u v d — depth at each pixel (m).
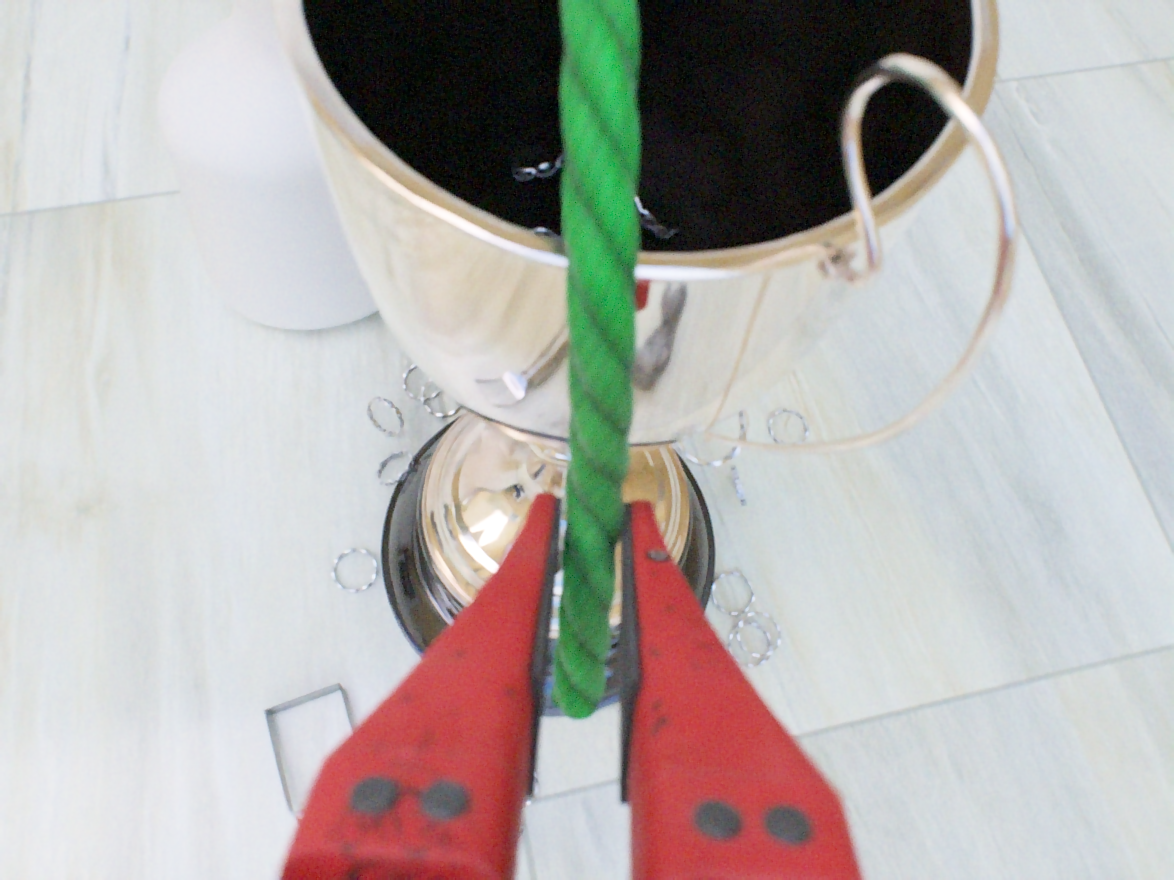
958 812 0.412
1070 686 0.437
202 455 0.447
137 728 0.400
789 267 0.133
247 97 0.349
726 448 0.469
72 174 0.499
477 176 0.248
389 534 0.428
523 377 0.166
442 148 0.236
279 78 0.345
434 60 0.218
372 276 0.171
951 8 0.168
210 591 0.423
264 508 0.439
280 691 0.410
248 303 0.445
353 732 0.096
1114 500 0.474
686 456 0.227
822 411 0.481
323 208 0.389
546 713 0.406
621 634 0.136
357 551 0.434
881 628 0.441
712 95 0.237
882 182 0.195
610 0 0.115
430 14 0.208
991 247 0.527
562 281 0.134
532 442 0.206
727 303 0.139
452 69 0.224
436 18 0.210
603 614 0.159
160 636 0.414
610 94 0.115
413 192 0.132
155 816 0.388
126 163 0.504
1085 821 0.415
